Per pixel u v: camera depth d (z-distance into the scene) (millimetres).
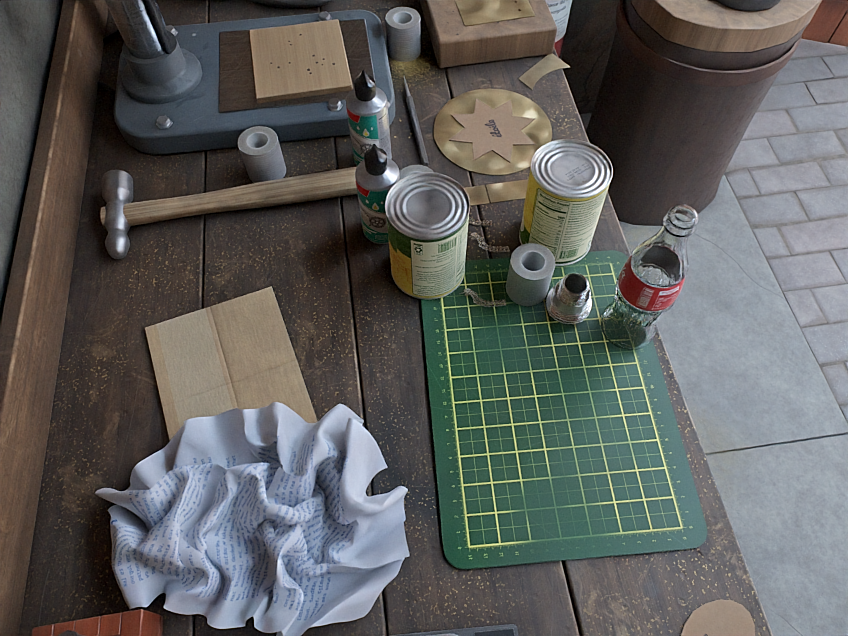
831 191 1852
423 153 751
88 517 555
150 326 641
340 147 766
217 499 521
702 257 1738
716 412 1520
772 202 1833
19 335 564
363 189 626
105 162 753
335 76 764
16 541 521
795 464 1460
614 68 1542
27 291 586
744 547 1372
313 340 639
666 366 627
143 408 604
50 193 652
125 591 499
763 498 1423
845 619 1305
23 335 569
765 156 1918
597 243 698
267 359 624
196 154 759
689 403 1531
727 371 1573
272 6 892
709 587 529
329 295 665
